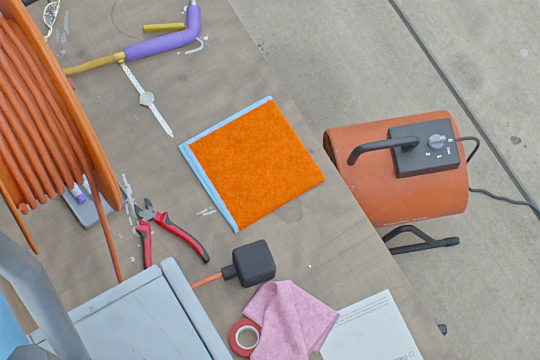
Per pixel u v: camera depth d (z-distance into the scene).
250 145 2.258
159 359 1.134
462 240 3.139
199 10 2.329
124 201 2.210
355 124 2.964
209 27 2.340
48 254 2.196
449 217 3.157
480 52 3.303
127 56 2.293
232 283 2.186
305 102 3.247
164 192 2.236
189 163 2.249
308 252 2.207
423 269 3.113
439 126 2.857
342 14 3.329
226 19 2.346
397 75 3.277
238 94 2.298
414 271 3.111
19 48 1.439
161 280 1.157
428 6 3.342
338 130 2.928
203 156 2.250
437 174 2.869
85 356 0.938
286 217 2.226
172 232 2.200
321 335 2.155
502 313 3.082
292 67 3.278
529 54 3.304
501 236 3.144
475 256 3.127
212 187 2.232
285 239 2.213
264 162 2.248
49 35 2.313
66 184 1.507
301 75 3.271
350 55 3.292
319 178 2.240
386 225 2.949
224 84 2.304
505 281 3.108
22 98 1.424
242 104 2.292
